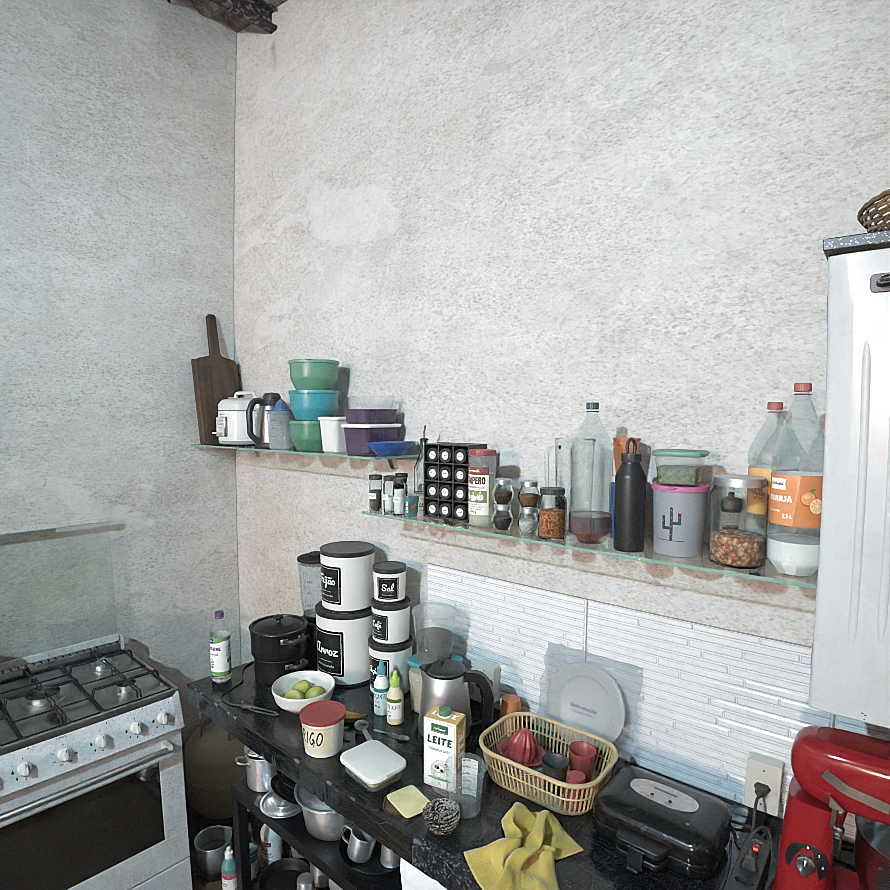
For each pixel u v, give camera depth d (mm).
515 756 1406
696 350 1328
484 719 1537
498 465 1721
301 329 2352
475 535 1790
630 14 1385
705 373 1316
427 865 1167
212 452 2649
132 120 2291
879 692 743
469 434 1790
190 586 2585
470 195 1748
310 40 2253
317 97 2233
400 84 1927
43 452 2106
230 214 2664
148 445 2417
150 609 2444
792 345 1193
